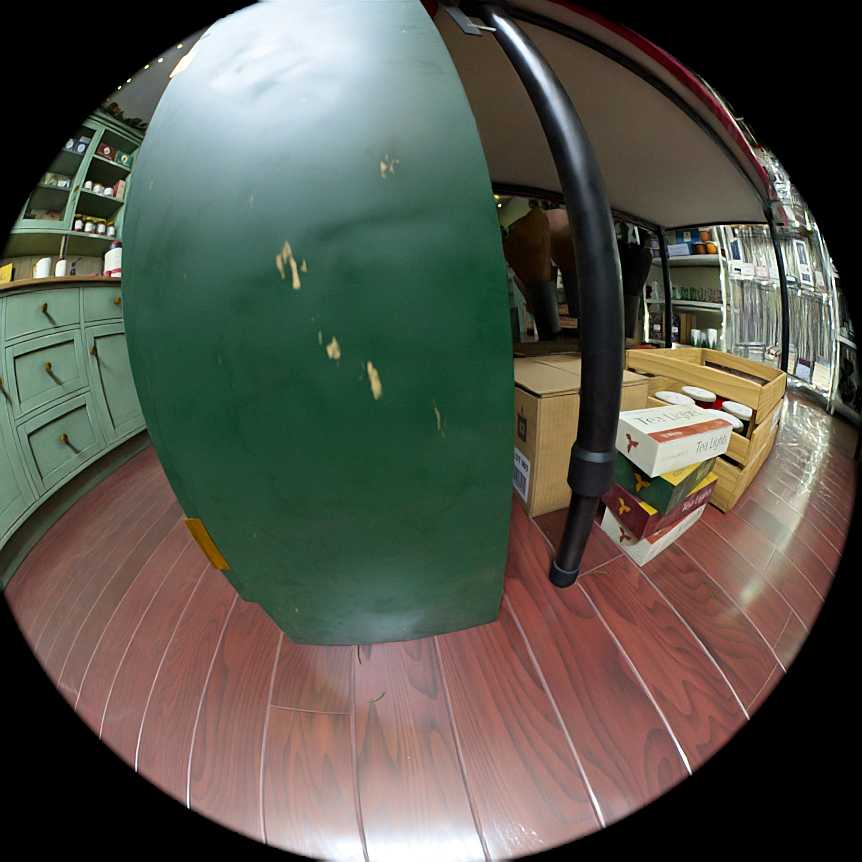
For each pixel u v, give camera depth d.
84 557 0.218
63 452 0.375
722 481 0.218
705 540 0.194
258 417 0.122
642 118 0.137
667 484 0.185
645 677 0.099
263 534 0.145
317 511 0.143
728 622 0.084
